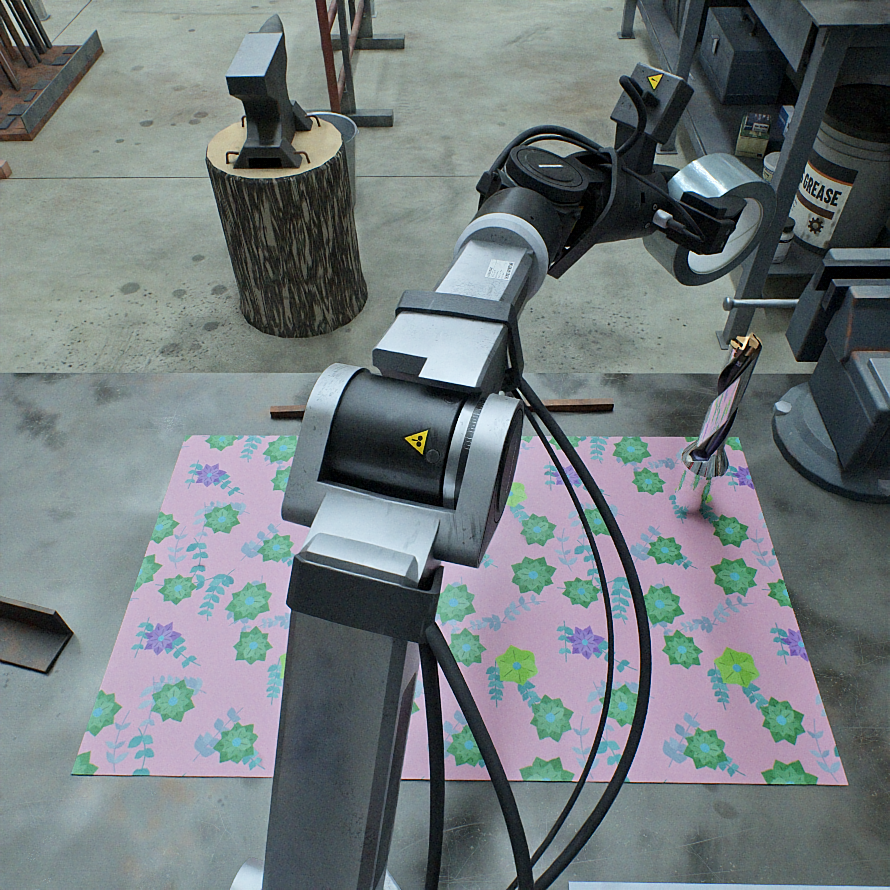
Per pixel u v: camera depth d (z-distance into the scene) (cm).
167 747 60.6
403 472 33.4
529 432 82.9
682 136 305.7
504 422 32.7
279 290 214.9
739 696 62.7
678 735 60.6
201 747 60.6
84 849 55.9
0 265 253.4
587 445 81.3
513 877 54.2
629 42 369.8
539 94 333.2
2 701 63.5
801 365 215.0
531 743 60.4
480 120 317.6
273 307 220.0
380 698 31.4
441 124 315.8
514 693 63.1
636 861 54.8
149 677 64.6
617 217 55.5
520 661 65.0
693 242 58.8
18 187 287.0
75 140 311.3
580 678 63.9
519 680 63.9
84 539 74.3
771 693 62.8
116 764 59.8
